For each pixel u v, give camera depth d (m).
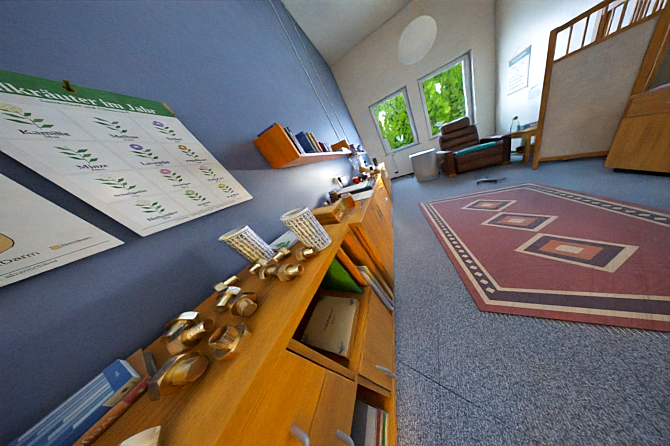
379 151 3.898
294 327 0.266
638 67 1.045
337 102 2.740
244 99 0.793
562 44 1.588
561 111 1.402
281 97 1.118
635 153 1.089
